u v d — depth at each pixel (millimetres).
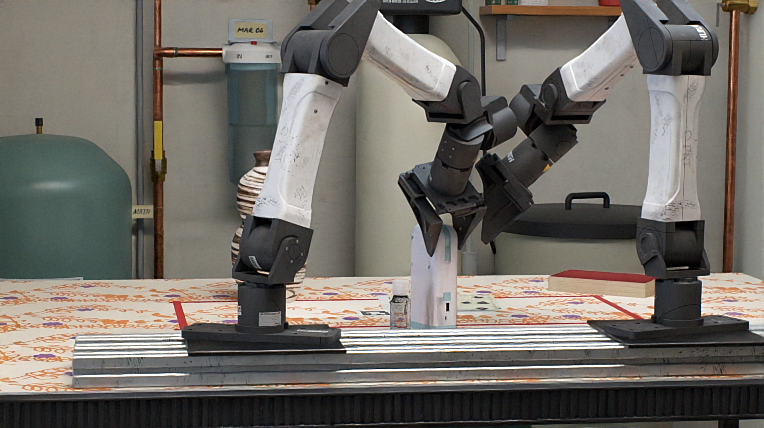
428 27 3656
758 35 3558
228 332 2164
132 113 3766
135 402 2048
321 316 2662
